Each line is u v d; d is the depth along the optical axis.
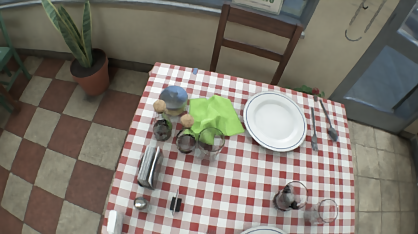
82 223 1.152
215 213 0.617
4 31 1.077
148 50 1.565
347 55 1.261
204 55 1.534
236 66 1.575
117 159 1.399
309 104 0.859
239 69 1.595
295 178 0.699
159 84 0.809
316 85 1.570
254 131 0.743
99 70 1.398
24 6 1.138
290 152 0.744
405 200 1.485
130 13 1.285
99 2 1.158
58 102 1.532
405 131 1.764
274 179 0.690
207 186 0.654
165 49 1.536
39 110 1.470
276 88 0.873
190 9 1.168
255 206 0.641
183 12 1.246
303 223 0.626
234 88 0.844
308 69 1.456
